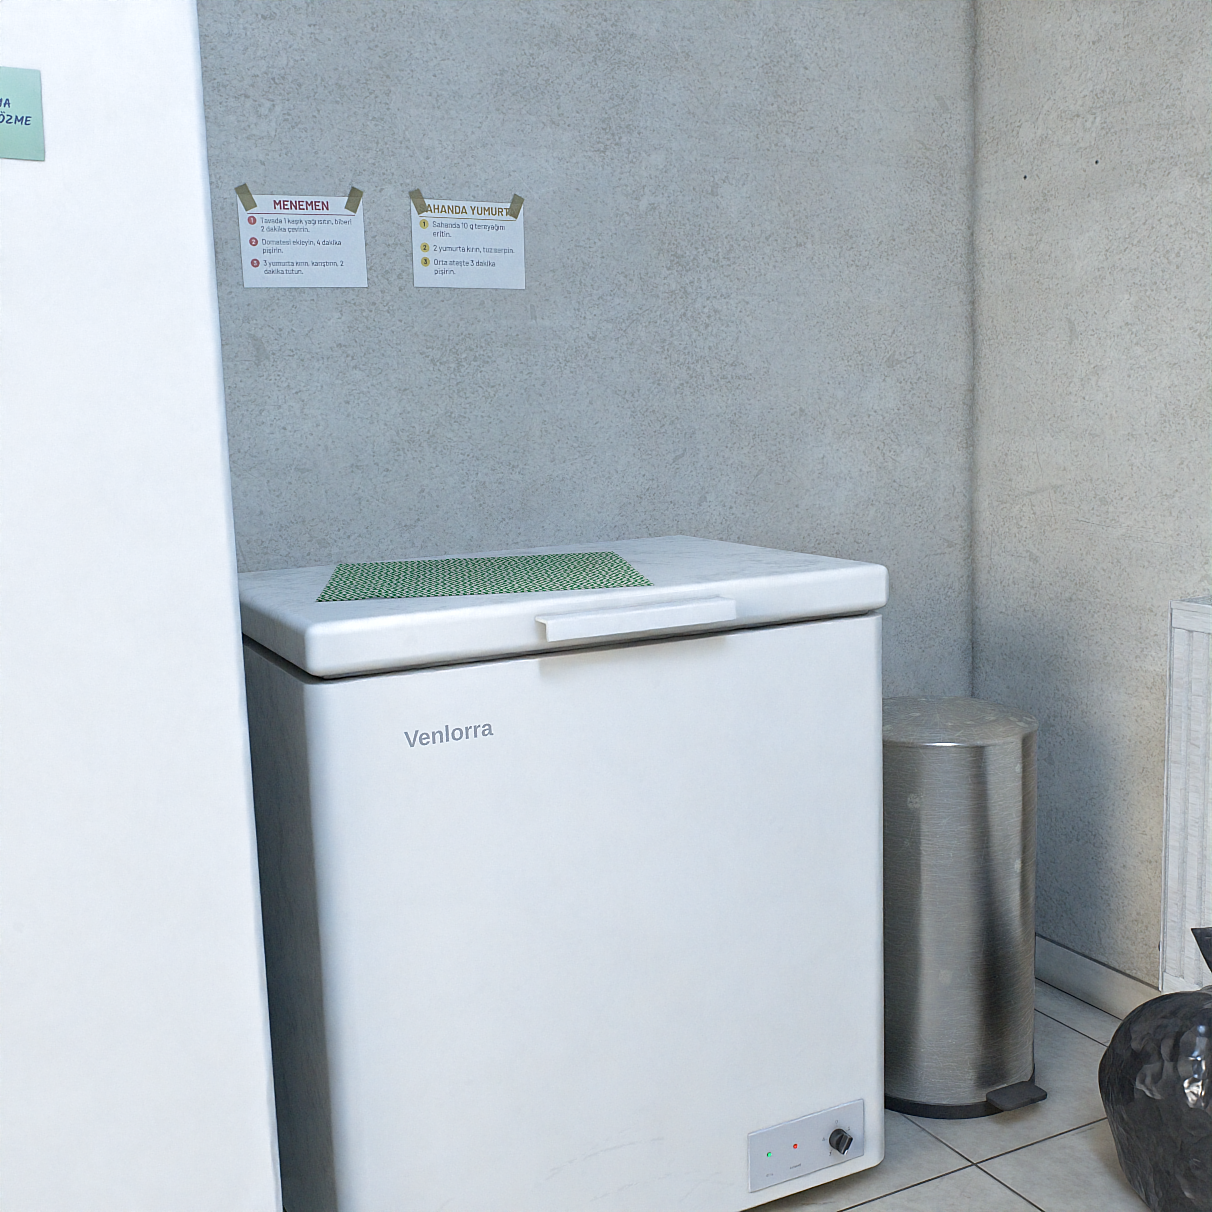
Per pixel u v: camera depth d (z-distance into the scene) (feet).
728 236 7.509
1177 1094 5.742
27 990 4.252
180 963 4.454
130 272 4.153
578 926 5.326
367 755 4.868
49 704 4.188
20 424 4.065
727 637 5.481
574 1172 5.442
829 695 5.736
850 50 7.723
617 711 5.296
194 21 4.161
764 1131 5.827
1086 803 7.871
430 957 5.063
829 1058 5.952
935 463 8.315
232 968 4.532
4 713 4.134
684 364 7.476
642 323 7.336
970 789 6.547
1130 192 7.196
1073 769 7.935
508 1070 5.260
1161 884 7.443
